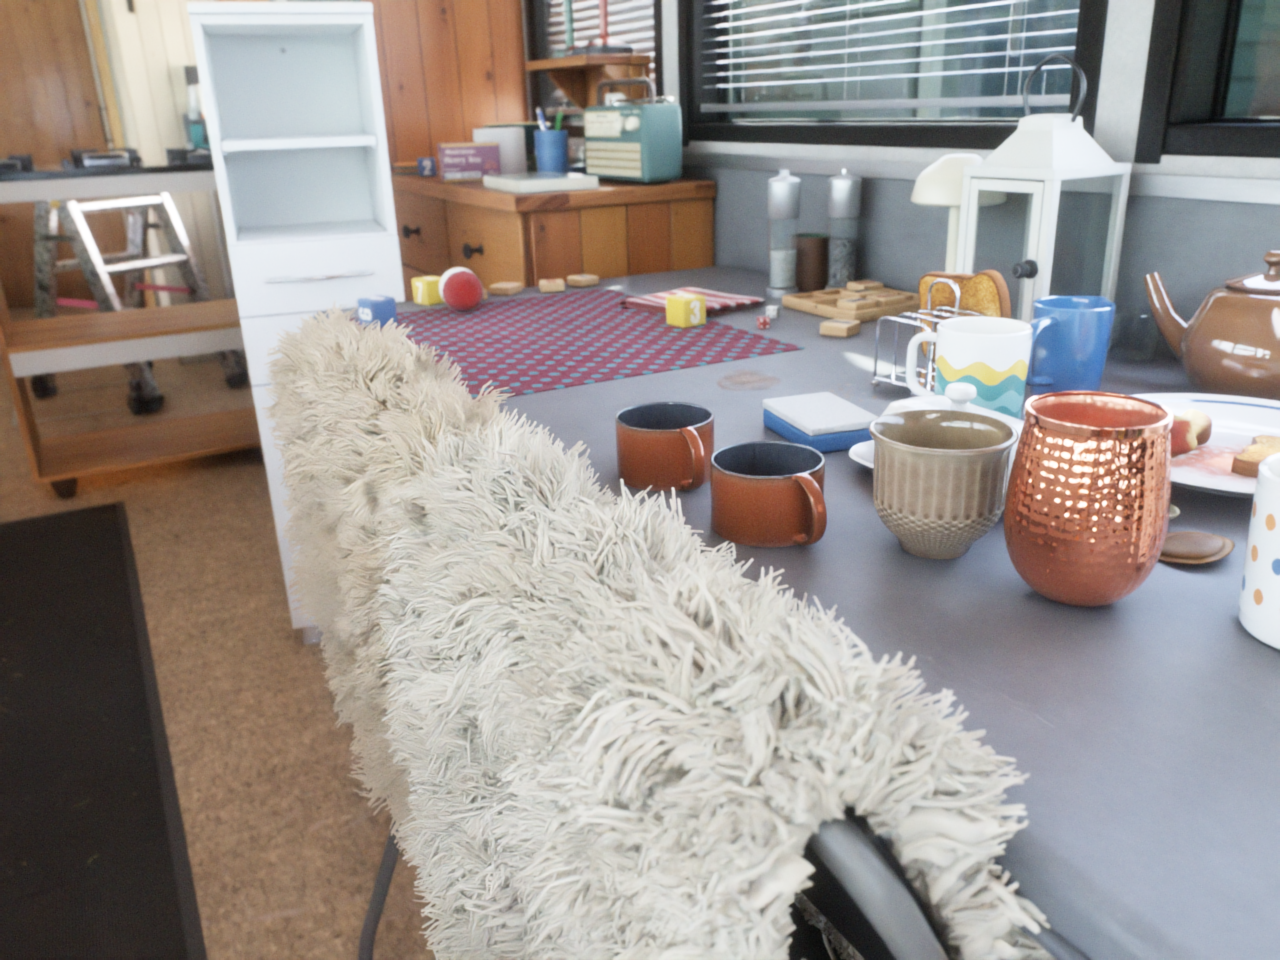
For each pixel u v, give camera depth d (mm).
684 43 1949
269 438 1972
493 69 2575
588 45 2056
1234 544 672
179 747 1809
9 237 5975
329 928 1397
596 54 2011
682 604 459
